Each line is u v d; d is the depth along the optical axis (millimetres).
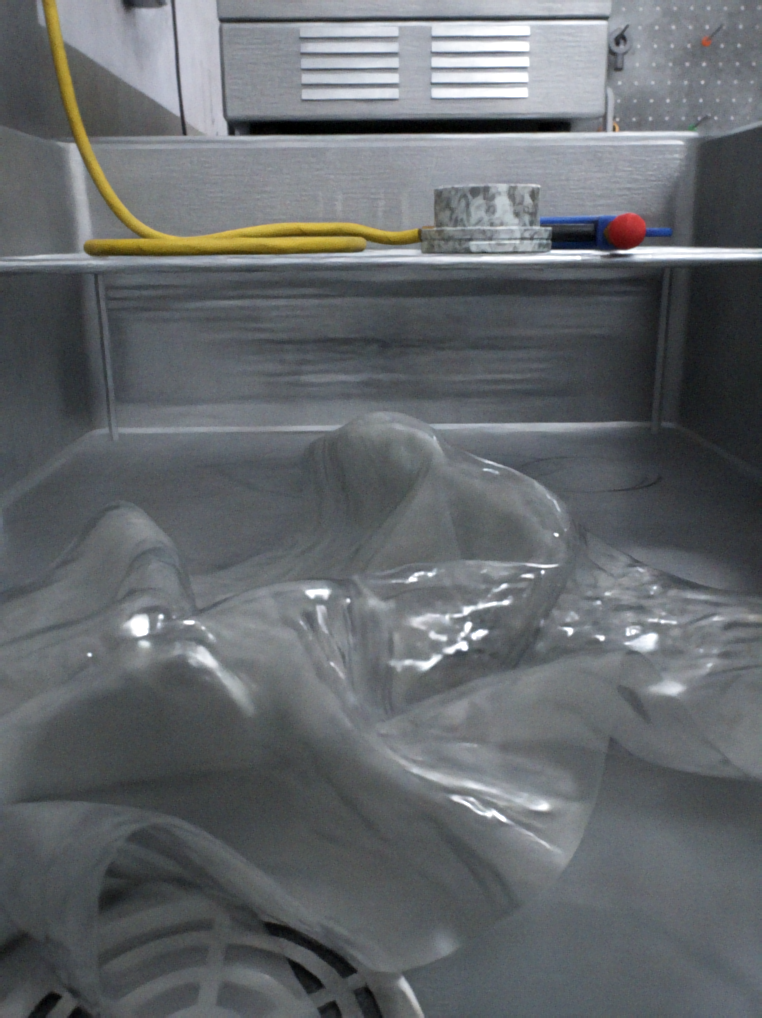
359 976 207
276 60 833
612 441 759
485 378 795
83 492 621
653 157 746
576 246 612
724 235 692
